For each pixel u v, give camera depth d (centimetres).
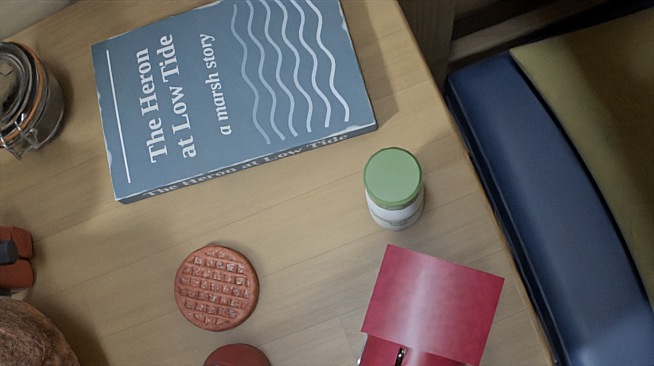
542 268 77.0
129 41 47.8
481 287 34.0
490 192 87.1
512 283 43.0
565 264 75.8
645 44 68.3
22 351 35.8
